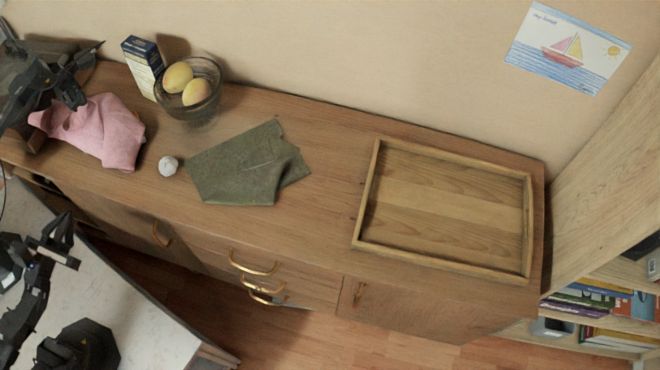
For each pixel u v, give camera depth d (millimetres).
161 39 1065
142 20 1011
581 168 905
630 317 1048
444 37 813
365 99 1064
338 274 924
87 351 818
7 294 946
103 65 1177
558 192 1018
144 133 1038
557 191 1026
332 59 972
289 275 1058
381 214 923
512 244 889
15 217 1070
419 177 973
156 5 950
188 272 1605
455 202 941
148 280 1580
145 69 959
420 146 990
